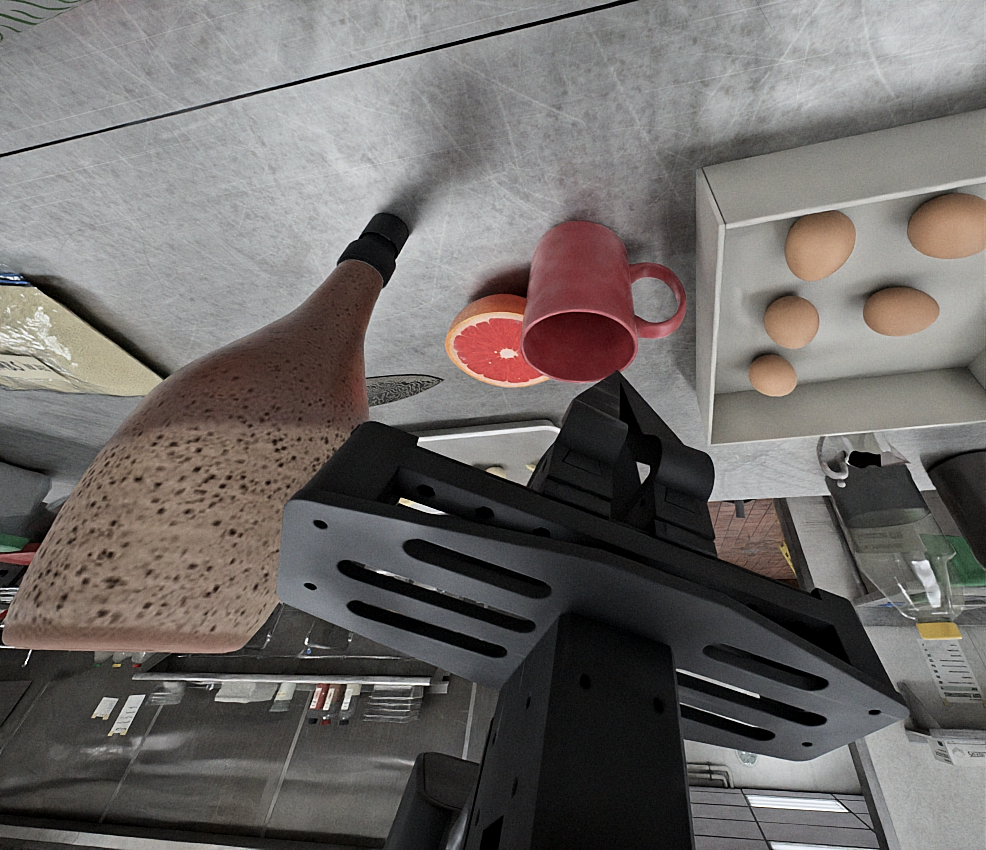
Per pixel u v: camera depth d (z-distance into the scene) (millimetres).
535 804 59
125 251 318
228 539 132
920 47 209
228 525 133
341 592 87
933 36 205
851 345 399
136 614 115
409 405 508
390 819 2225
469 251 315
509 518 93
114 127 250
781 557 5582
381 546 77
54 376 395
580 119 238
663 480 116
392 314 374
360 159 258
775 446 598
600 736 68
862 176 215
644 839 60
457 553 101
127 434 138
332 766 2421
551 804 59
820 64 215
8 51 213
